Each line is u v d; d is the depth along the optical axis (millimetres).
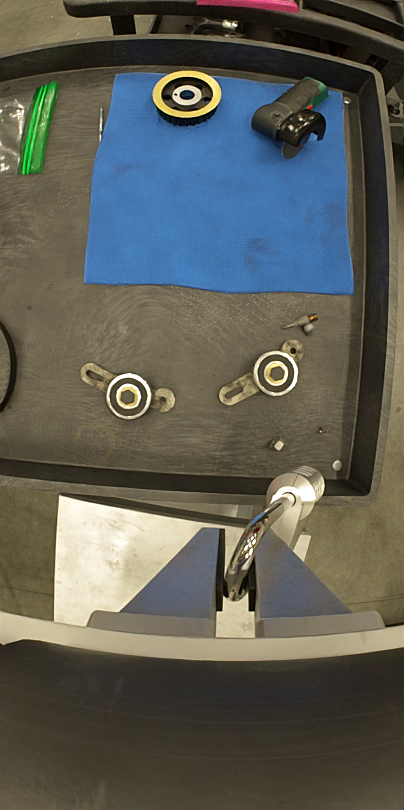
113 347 475
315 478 171
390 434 1331
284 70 424
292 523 151
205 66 429
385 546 1385
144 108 435
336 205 471
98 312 469
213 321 481
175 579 101
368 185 462
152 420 489
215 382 490
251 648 57
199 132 446
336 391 502
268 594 93
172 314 476
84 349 473
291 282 480
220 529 133
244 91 441
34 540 1281
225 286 475
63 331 468
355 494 459
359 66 386
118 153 442
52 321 465
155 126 441
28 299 459
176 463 498
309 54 380
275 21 391
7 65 367
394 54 404
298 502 151
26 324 463
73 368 475
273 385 462
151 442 492
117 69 423
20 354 467
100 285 465
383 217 429
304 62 399
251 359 490
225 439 499
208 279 472
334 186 468
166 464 497
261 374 459
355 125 459
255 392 487
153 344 479
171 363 483
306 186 466
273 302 483
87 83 423
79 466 487
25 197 441
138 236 459
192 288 474
